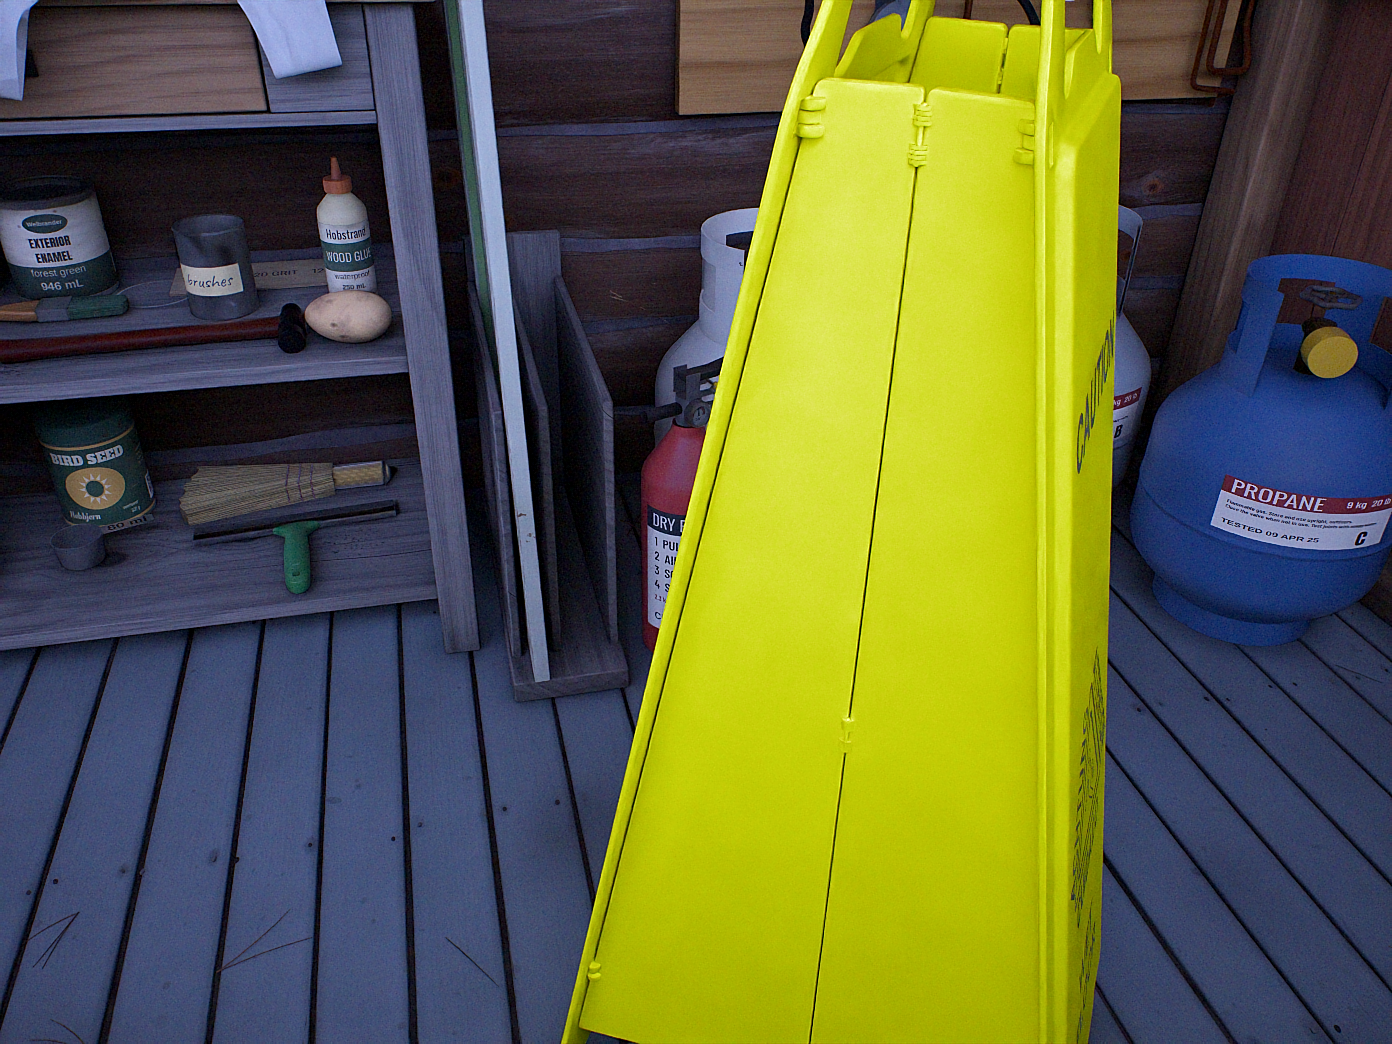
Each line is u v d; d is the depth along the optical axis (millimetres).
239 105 1038
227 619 1323
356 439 1650
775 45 1467
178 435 1578
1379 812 1222
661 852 752
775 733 671
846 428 556
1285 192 1689
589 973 838
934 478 549
